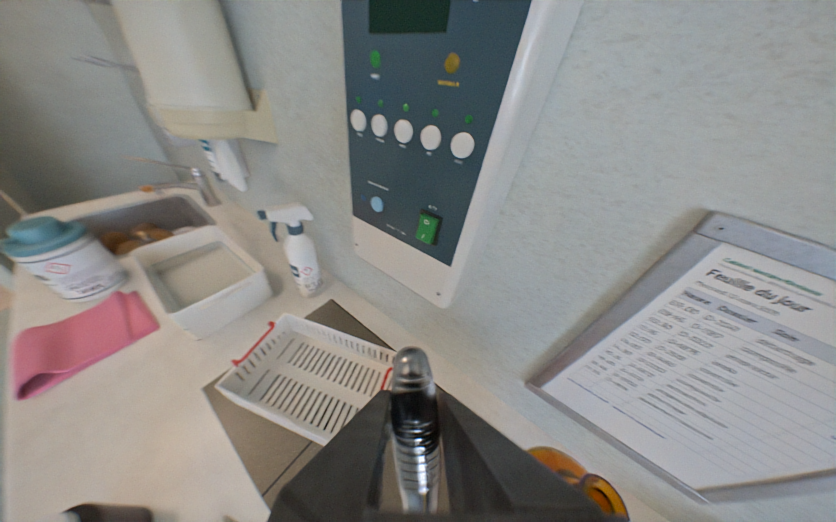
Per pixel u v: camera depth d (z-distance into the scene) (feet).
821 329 0.463
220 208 2.878
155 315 1.584
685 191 0.525
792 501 0.652
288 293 1.885
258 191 2.309
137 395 1.190
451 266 0.723
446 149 0.547
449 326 1.367
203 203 2.938
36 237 1.317
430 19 0.435
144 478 0.947
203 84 1.145
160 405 1.169
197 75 1.114
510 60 0.393
